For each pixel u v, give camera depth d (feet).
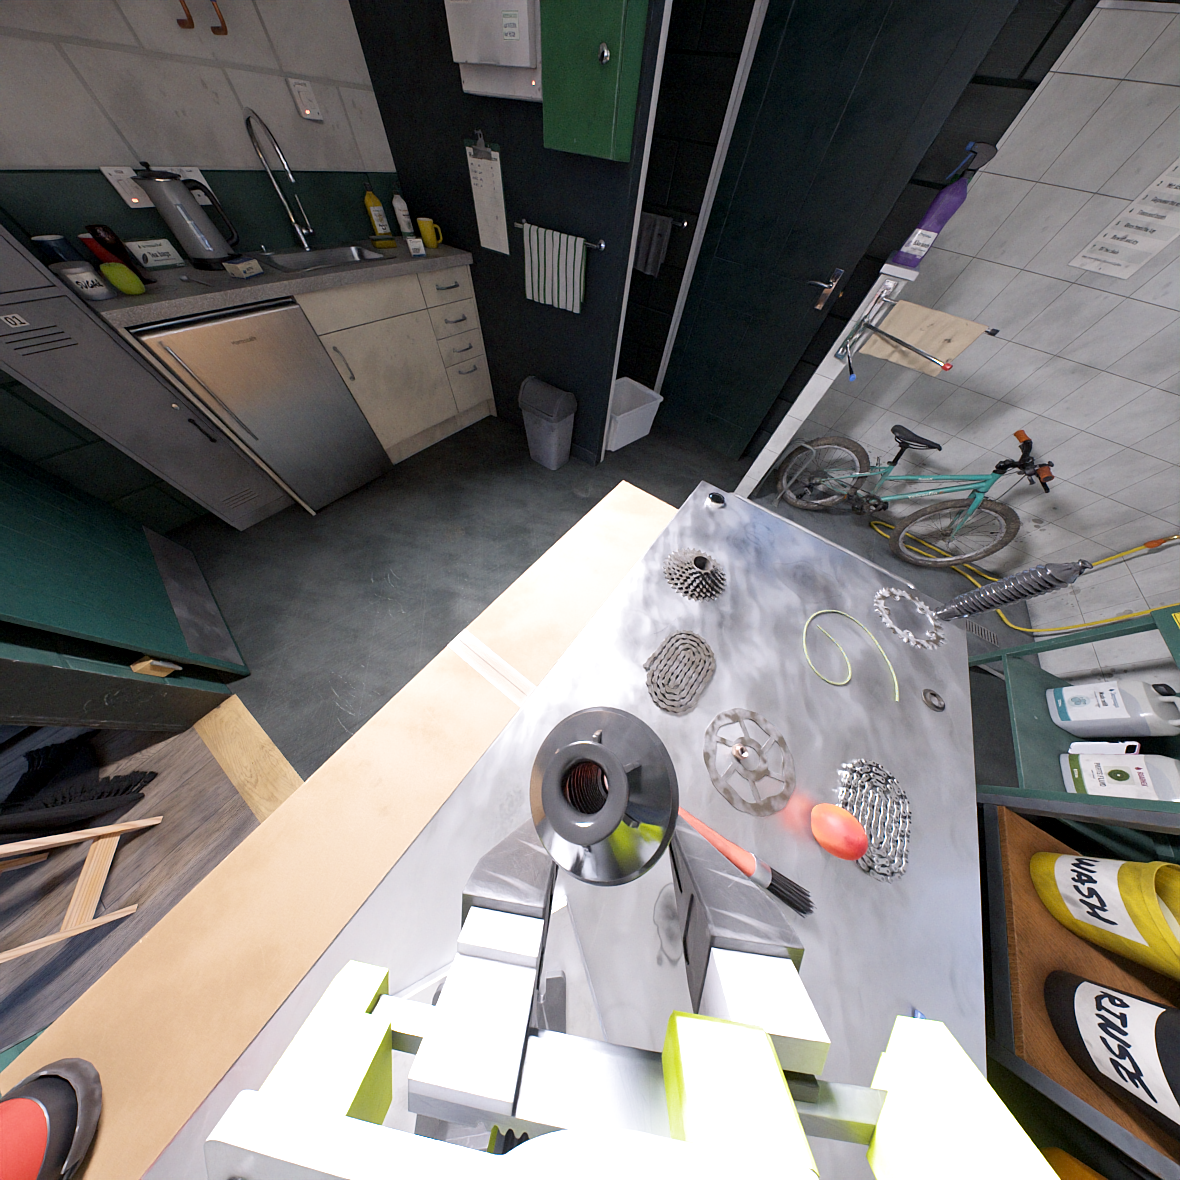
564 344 5.080
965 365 4.551
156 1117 0.883
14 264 2.478
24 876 2.621
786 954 0.238
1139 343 3.587
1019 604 5.745
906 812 1.206
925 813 1.225
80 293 2.690
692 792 1.197
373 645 4.135
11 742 3.133
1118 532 4.741
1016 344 4.143
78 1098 0.832
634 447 7.305
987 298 4.031
